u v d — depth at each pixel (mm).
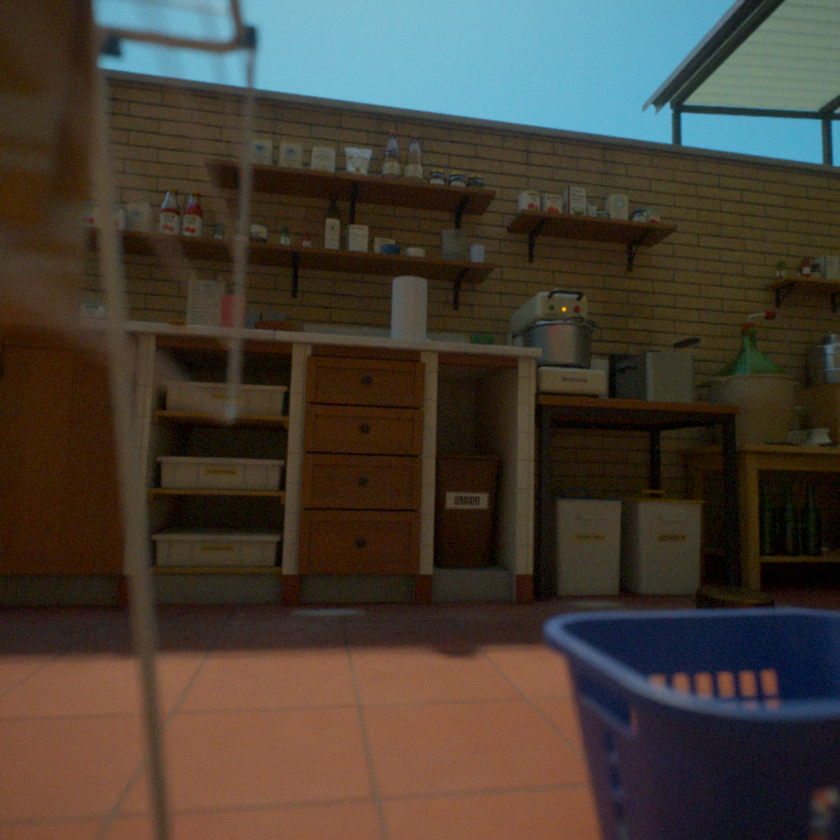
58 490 1858
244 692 1179
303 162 2713
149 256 2561
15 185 433
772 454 2513
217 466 2028
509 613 1940
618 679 554
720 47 2801
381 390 2062
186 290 2575
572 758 935
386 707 1121
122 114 2597
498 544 2321
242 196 634
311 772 869
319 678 1271
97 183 574
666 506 2346
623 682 547
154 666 549
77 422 1884
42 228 437
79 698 1125
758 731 472
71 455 1873
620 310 2927
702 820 515
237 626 1684
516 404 2181
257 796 801
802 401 2987
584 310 2375
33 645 1453
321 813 764
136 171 2581
